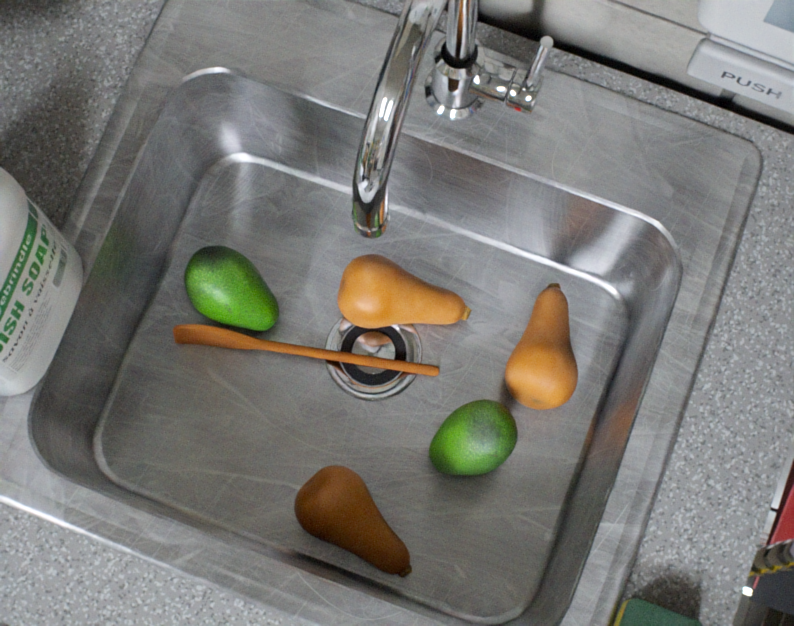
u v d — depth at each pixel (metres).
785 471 1.615
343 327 1.312
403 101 0.822
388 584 1.256
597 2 1.118
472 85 1.122
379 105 0.823
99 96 1.187
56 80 1.191
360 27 1.199
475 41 1.110
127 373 1.303
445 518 1.271
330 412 1.294
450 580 1.257
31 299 1.031
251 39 1.197
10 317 1.002
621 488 1.105
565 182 1.165
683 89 1.210
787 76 0.906
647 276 1.236
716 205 1.160
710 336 1.136
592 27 1.164
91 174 1.166
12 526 1.100
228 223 1.337
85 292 1.156
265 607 1.083
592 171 1.167
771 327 1.138
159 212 1.267
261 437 1.289
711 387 1.126
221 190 1.345
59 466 1.146
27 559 1.094
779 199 1.164
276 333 1.312
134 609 1.085
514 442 1.217
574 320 1.314
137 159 1.173
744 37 0.883
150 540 1.095
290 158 1.329
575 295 1.320
